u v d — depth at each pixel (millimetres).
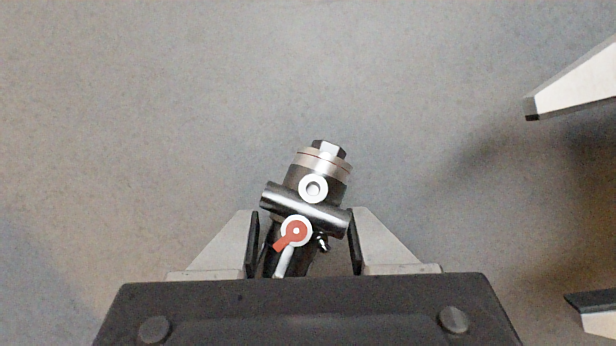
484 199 186
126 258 190
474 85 182
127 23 181
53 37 182
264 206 120
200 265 110
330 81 183
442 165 185
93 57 183
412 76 182
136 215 189
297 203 119
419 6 180
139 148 186
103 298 192
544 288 190
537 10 179
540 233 187
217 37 181
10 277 192
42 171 187
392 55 181
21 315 193
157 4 181
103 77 183
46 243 190
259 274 128
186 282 82
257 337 53
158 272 191
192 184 187
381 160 185
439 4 179
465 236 188
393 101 183
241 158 186
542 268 189
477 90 182
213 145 185
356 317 60
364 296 78
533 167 185
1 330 194
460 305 76
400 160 185
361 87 183
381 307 76
